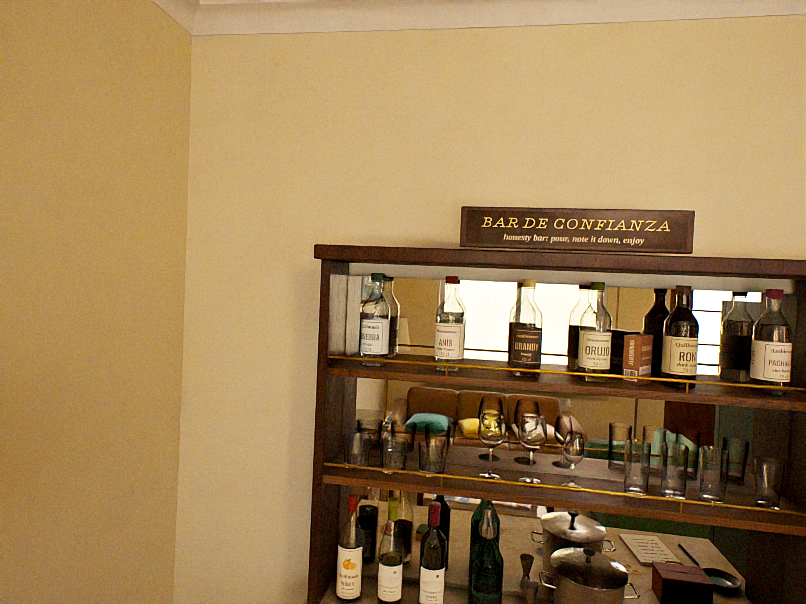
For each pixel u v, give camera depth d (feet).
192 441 5.576
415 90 5.140
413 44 5.134
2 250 3.451
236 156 5.438
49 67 3.754
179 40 5.273
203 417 5.552
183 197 5.453
